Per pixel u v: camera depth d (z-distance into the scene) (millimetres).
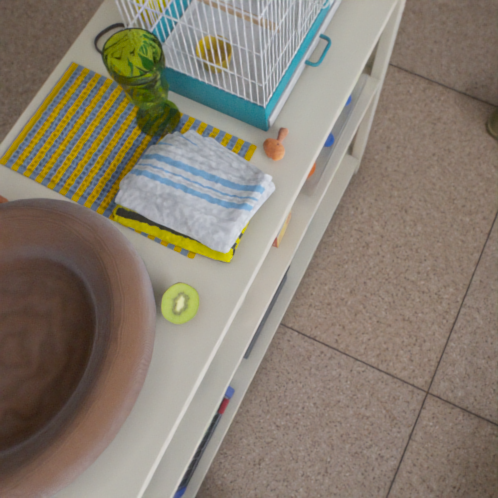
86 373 622
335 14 889
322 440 1401
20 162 796
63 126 815
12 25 1766
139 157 802
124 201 746
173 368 714
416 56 1760
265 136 820
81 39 866
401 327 1493
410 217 1591
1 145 807
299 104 837
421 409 1428
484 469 1387
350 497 1361
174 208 728
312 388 1439
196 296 711
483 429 1416
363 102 1179
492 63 1757
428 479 1377
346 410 1424
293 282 1431
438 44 1775
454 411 1429
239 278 753
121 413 630
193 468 1257
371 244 1564
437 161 1647
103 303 638
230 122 826
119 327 621
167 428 692
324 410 1423
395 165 1641
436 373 1457
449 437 1409
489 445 1405
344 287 1524
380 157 1648
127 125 818
